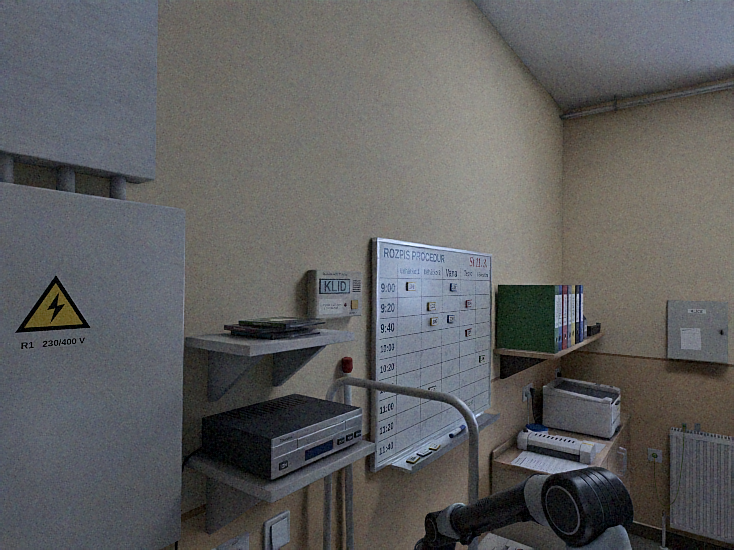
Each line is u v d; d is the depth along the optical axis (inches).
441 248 69.51
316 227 48.66
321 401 41.56
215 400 37.83
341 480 52.13
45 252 24.92
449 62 73.65
